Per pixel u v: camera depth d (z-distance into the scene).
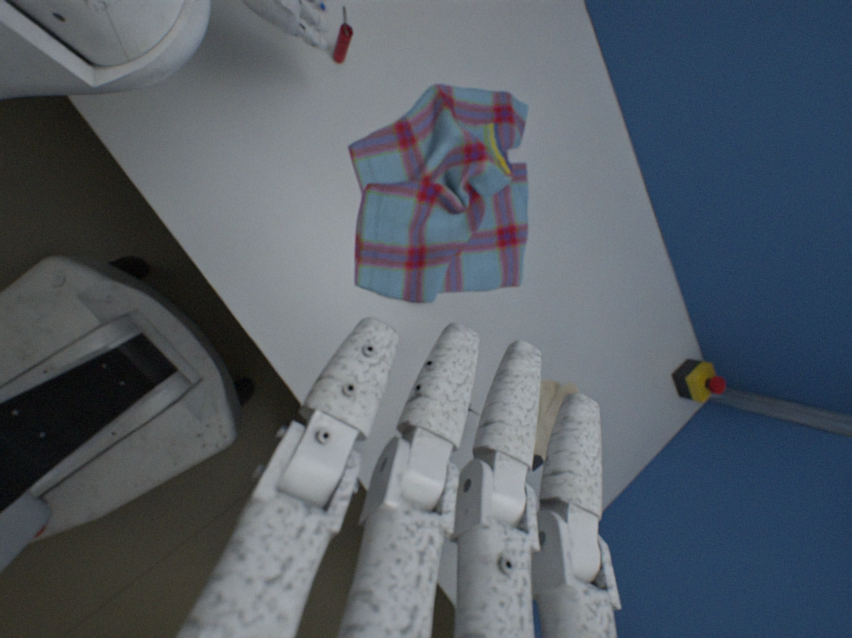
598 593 0.071
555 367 0.716
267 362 1.257
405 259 0.566
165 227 1.110
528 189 0.653
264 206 0.492
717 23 0.539
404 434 0.080
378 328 0.077
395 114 0.549
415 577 0.056
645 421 0.835
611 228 0.739
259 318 0.502
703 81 0.590
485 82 0.601
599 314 0.748
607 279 0.748
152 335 0.873
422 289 0.562
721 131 0.609
